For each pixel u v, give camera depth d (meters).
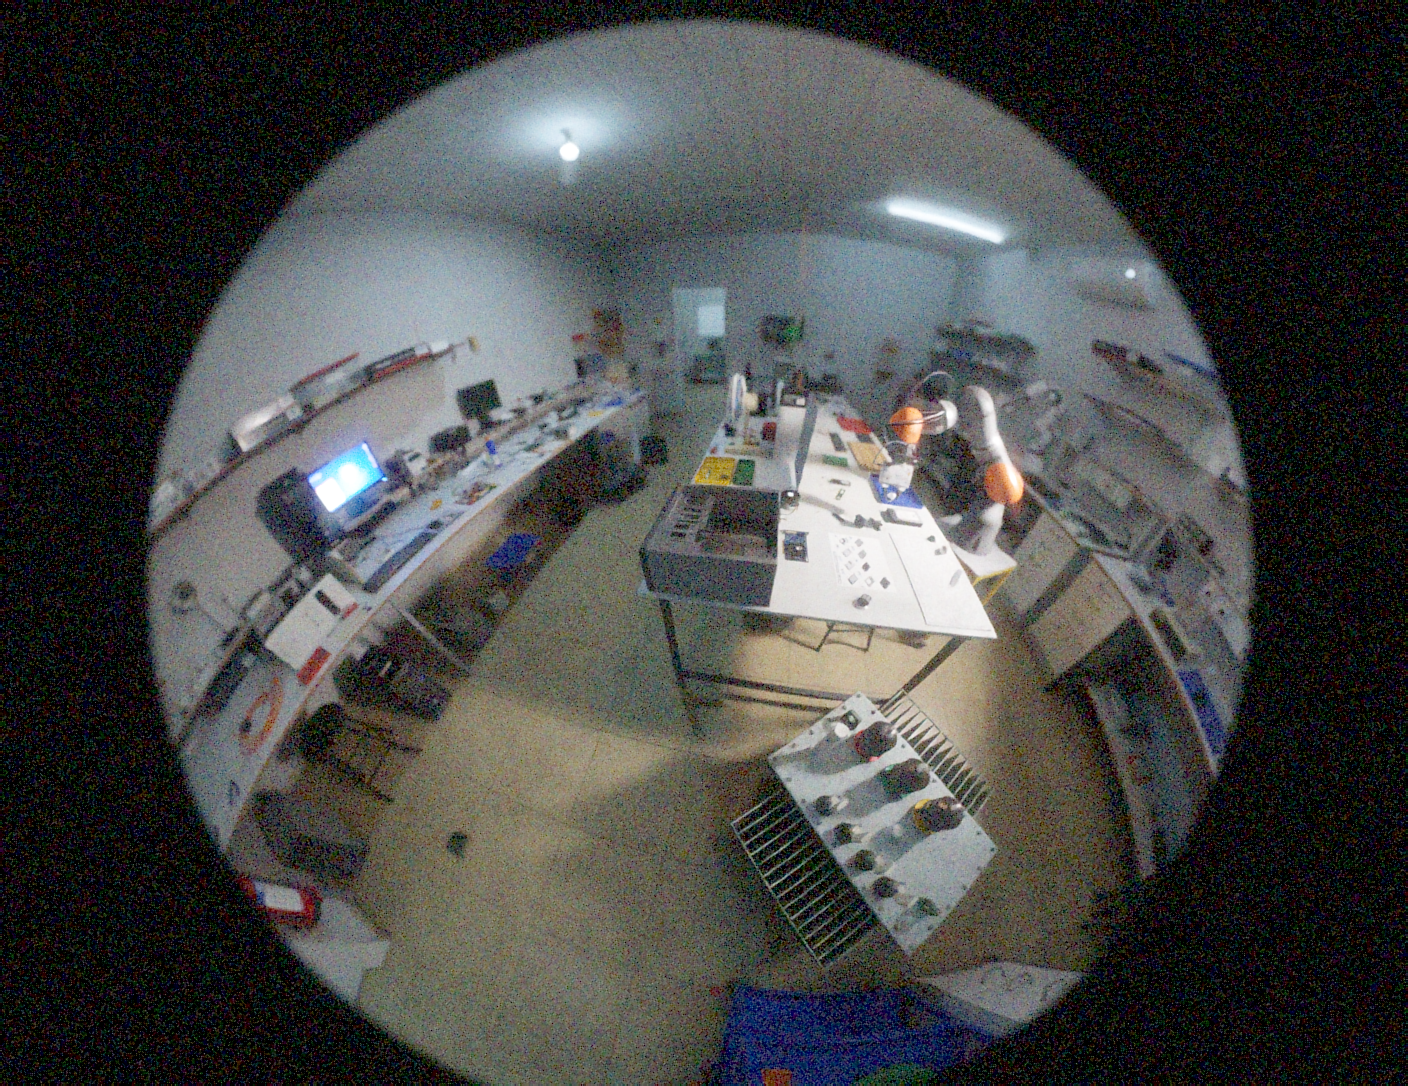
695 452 3.784
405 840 0.883
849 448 1.804
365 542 1.290
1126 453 1.028
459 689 1.497
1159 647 0.589
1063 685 1.250
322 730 0.787
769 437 1.866
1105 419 1.150
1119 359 0.797
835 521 1.200
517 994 0.524
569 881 0.888
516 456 2.000
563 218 1.990
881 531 1.145
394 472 1.423
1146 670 0.845
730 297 3.658
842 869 0.573
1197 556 0.520
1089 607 1.048
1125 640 0.886
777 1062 0.253
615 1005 0.551
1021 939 0.478
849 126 0.709
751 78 0.460
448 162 0.667
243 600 0.738
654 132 0.894
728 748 1.294
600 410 2.798
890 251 2.700
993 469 1.020
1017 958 0.424
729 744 1.307
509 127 0.585
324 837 0.621
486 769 1.193
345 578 1.097
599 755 1.277
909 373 3.782
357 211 0.633
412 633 1.786
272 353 0.629
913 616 0.831
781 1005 0.497
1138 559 0.979
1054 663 1.241
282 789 0.788
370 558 1.205
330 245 0.623
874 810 0.663
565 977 0.611
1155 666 0.786
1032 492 1.495
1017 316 1.820
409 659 1.628
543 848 0.972
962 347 2.855
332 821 0.767
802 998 0.507
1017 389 2.061
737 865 0.946
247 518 0.734
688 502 1.156
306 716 1.062
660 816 1.091
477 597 1.847
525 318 2.413
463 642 1.709
